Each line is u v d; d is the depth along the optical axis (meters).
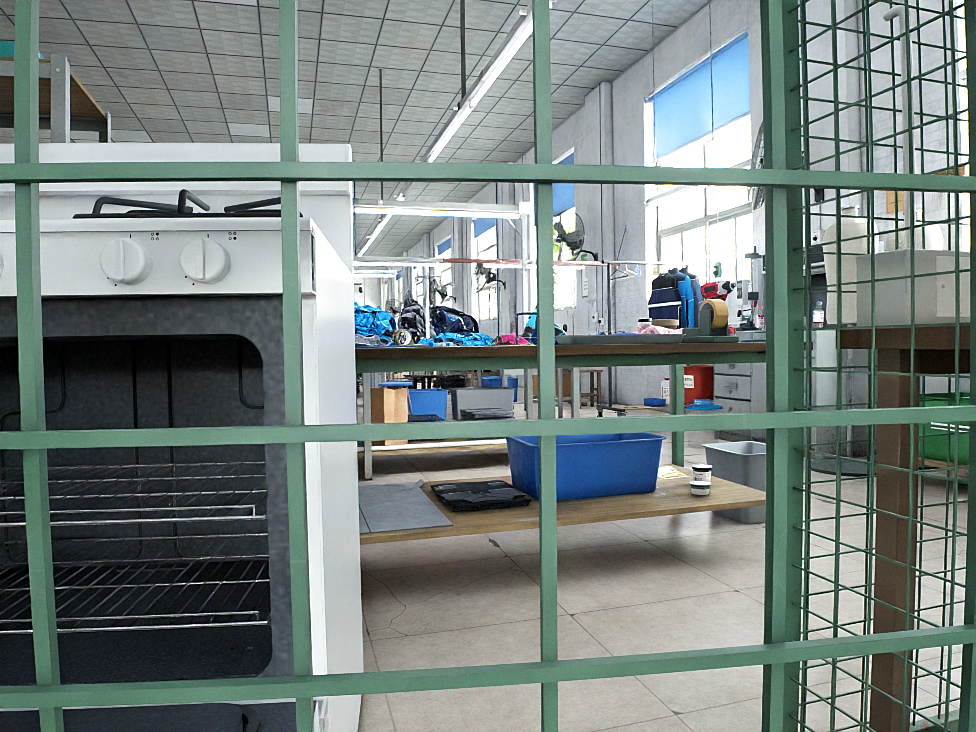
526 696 1.445
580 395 7.907
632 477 2.402
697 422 0.136
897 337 0.895
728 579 2.140
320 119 9.585
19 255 0.124
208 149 1.340
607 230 8.384
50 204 1.335
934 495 3.196
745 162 6.182
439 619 1.870
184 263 0.745
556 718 0.137
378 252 23.420
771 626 0.142
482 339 6.909
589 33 7.019
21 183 0.123
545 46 0.133
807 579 1.051
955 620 1.759
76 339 1.035
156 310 0.813
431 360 1.954
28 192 0.124
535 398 8.247
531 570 2.271
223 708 0.735
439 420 4.338
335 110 9.231
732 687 1.459
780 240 0.140
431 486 2.511
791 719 1.026
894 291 0.932
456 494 2.321
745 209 6.208
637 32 6.999
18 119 0.123
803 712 1.060
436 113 9.442
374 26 6.787
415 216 17.015
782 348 0.140
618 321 8.370
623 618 1.854
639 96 7.706
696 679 1.501
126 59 7.357
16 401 1.255
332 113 9.348
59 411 1.265
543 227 0.134
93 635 0.963
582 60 7.707
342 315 1.180
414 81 8.264
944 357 0.976
